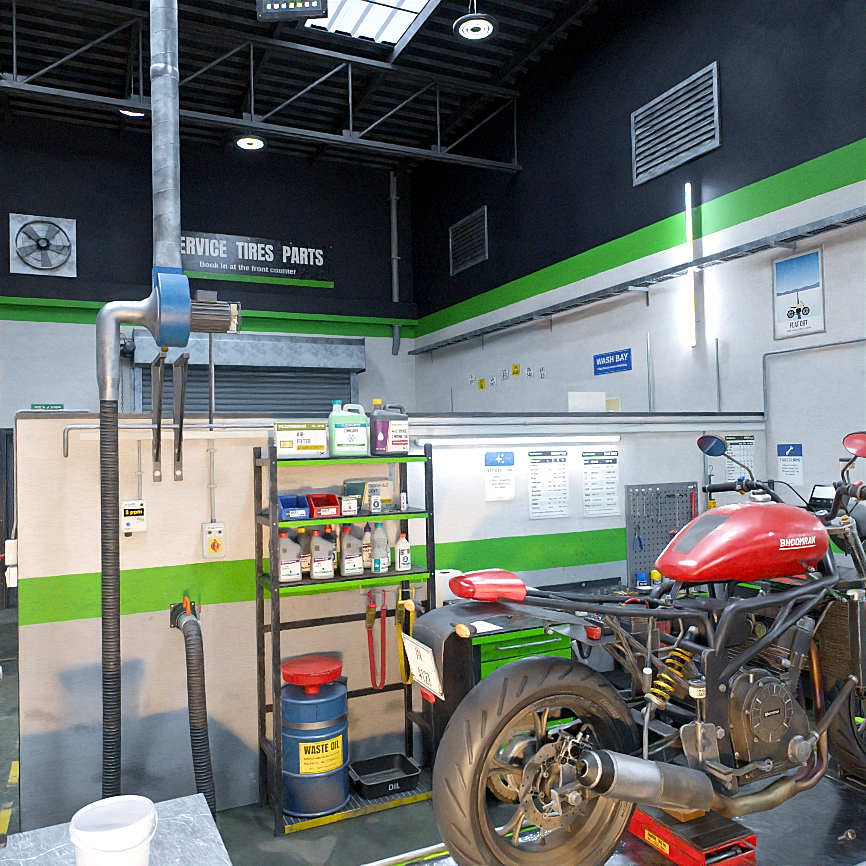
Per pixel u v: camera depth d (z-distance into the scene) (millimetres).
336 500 3693
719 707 2074
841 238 4880
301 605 3927
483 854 1833
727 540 2170
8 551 3383
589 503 4737
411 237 11227
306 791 3552
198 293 3445
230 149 10114
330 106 9088
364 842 3388
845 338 4861
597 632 2007
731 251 5452
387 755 4051
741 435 5325
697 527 2278
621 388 6891
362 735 4047
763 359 5402
